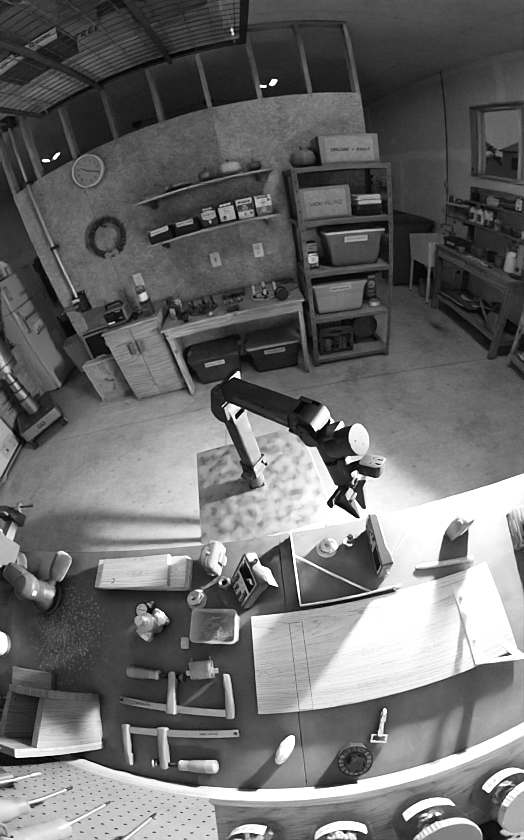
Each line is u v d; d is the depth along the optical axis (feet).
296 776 1.163
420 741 1.177
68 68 1.558
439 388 7.646
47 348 11.112
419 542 2.264
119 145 5.117
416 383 7.951
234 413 2.477
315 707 1.492
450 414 6.917
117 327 7.801
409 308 11.262
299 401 2.022
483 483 5.406
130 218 6.683
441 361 8.468
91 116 6.043
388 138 11.209
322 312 8.263
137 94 5.750
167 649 1.965
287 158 5.997
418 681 1.465
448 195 9.153
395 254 11.910
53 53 1.123
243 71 5.945
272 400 2.084
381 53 4.554
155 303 8.564
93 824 0.421
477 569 1.910
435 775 0.511
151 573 2.295
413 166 10.496
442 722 1.231
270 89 8.164
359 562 2.267
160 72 4.709
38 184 5.234
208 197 6.616
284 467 3.460
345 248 6.869
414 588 1.957
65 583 2.462
